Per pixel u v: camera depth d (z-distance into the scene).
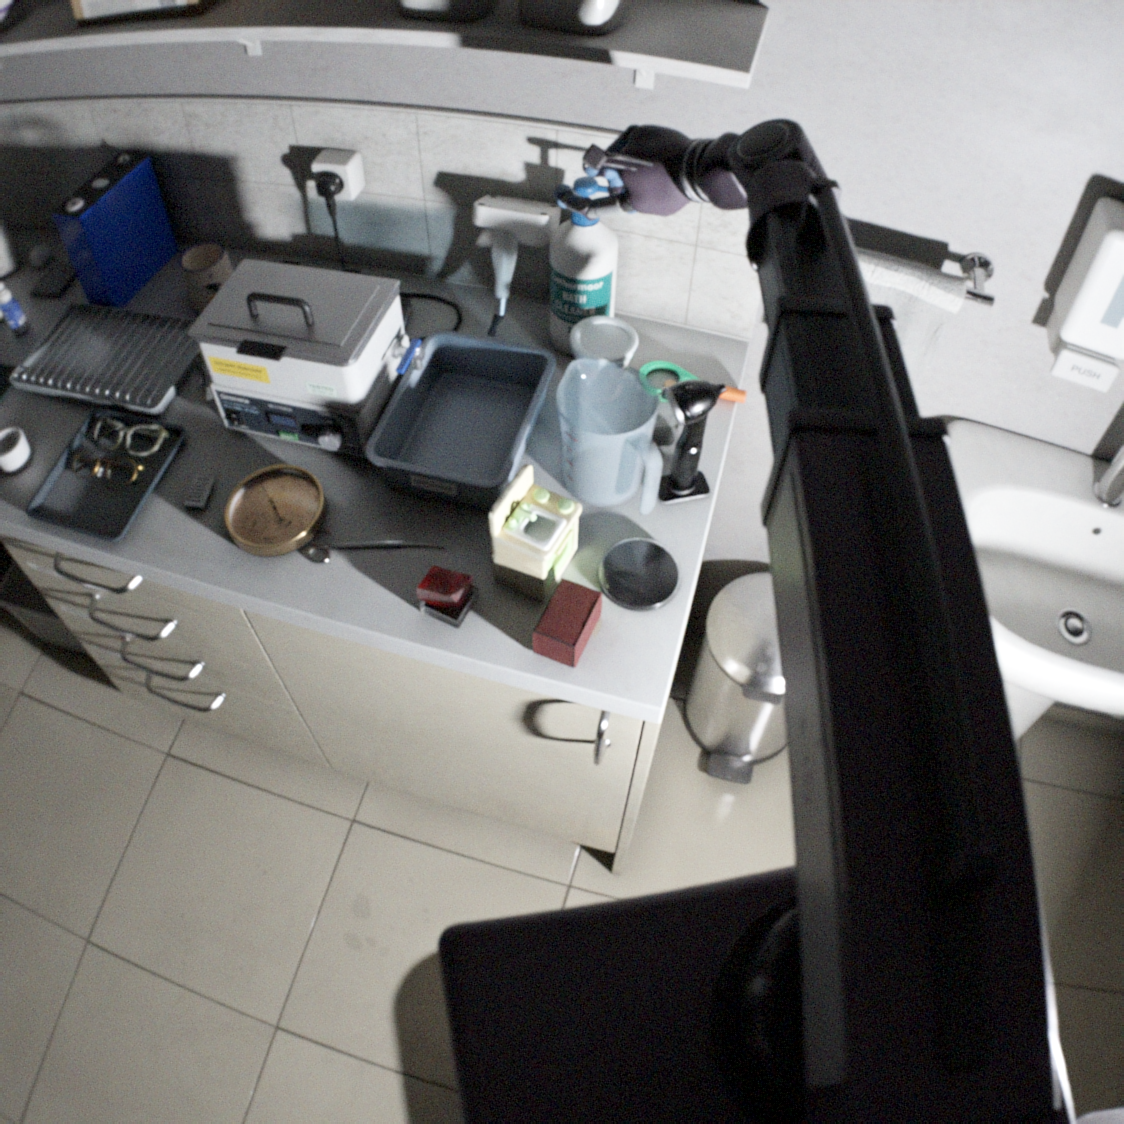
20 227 1.510
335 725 1.491
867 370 0.476
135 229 1.326
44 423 1.235
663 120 1.080
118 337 1.329
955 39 0.866
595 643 1.054
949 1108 0.299
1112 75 0.822
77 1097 1.449
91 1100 1.450
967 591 0.431
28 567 1.359
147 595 1.287
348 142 1.212
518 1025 0.460
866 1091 0.306
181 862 1.747
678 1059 0.450
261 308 1.076
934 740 0.385
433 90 1.122
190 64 1.151
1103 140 0.894
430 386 1.251
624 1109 0.435
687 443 1.084
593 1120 0.431
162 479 1.176
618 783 1.342
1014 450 1.298
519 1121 0.430
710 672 1.699
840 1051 0.331
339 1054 1.554
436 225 1.308
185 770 1.860
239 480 1.175
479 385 1.266
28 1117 1.408
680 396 1.012
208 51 1.127
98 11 0.911
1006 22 0.824
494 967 0.478
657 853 1.795
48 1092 1.446
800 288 0.575
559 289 1.207
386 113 1.157
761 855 1.792
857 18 0.887
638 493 1.171
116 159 1.282
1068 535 1.303
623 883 1.760
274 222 1.375
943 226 1.081
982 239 1.075
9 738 1.874
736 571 1.838
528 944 0.485
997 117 0.928
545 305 1.364
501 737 1.317
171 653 1.459
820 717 0.412
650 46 0.830
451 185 1.239
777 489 0.525
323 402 1.107
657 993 0.471
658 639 1.058
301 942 1.673
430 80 1.109
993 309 1.158
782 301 0.553
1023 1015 0.318
